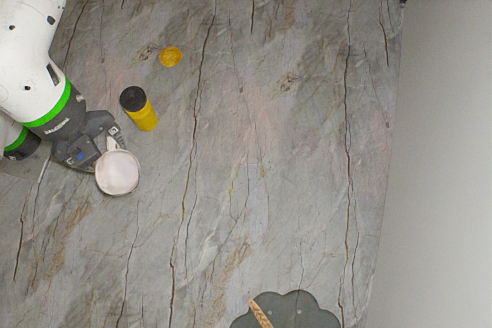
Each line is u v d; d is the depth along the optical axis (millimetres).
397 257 877
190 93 1150
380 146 1120
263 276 993
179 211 1038
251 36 1222
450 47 833
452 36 832
